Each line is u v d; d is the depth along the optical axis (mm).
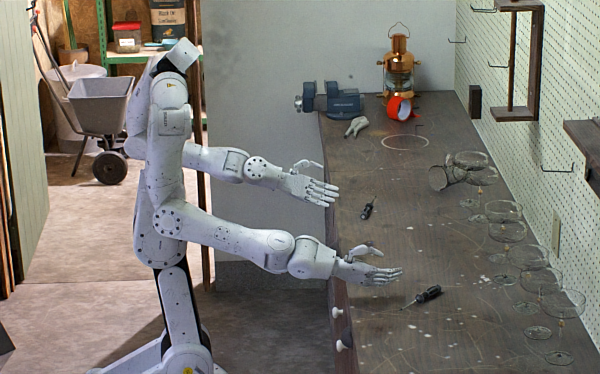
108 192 6424
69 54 7338
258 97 4912
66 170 6774
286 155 5009
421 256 3350
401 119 4519
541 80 3307
